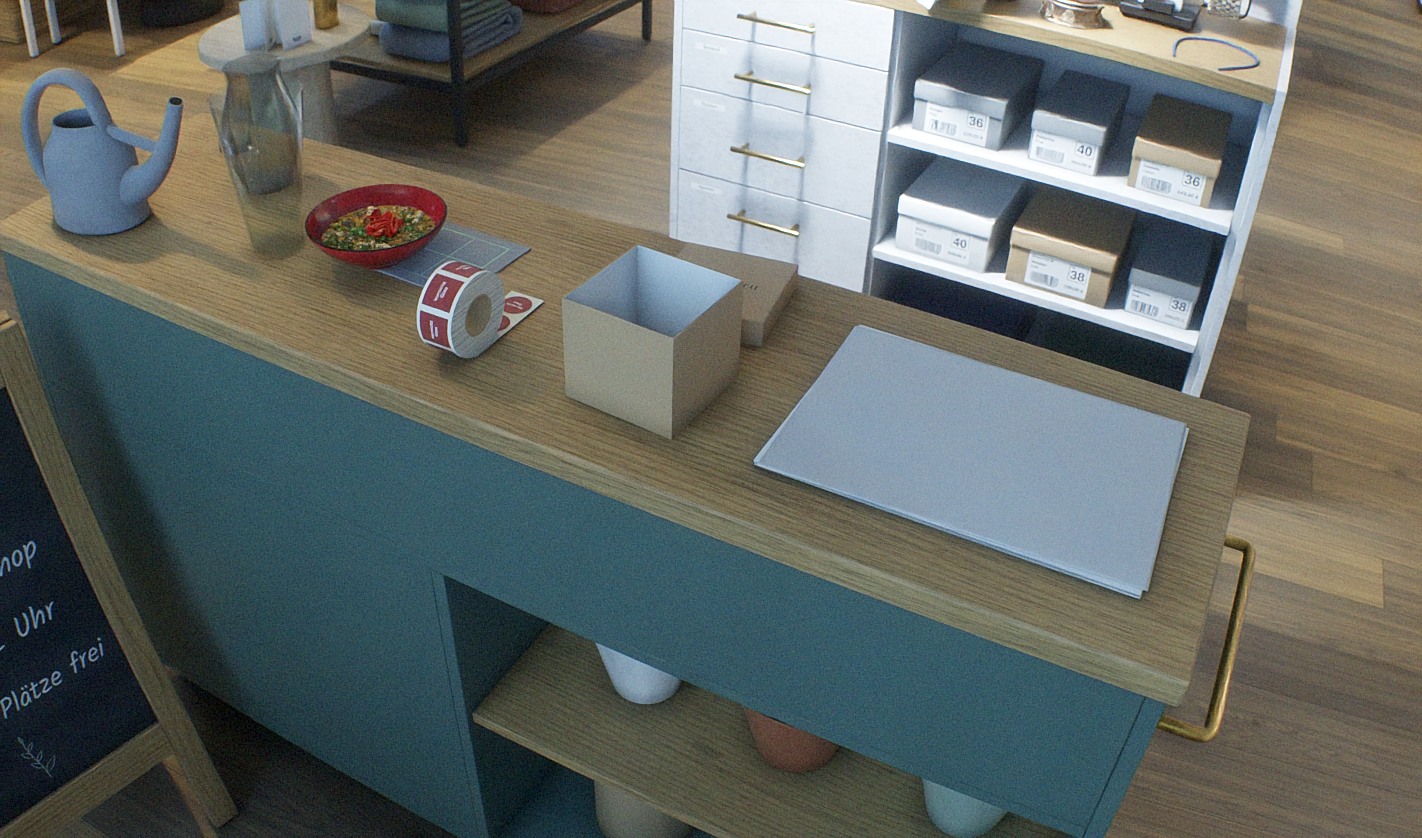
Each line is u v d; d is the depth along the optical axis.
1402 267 3.392
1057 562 0.991
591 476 1.088
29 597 1.422
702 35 2.432
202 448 1.417
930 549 1.010
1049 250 2.360
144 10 4.653
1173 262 2.345
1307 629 2.158
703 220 2.686
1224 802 1.837
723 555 1.068
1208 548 1.020
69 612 1.473
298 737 1.749
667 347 1.056
